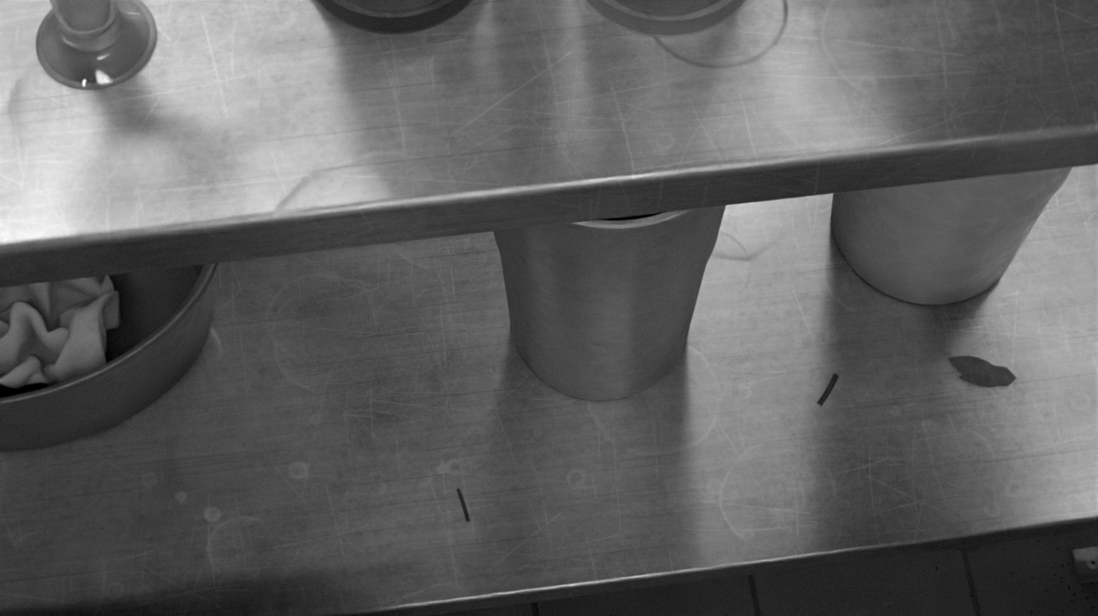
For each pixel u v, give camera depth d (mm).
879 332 1668
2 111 983
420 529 1581
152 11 1013
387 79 994
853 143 980
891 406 1636
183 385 1638
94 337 1593
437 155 974
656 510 1591
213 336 1659
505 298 1680
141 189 963
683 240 1384
